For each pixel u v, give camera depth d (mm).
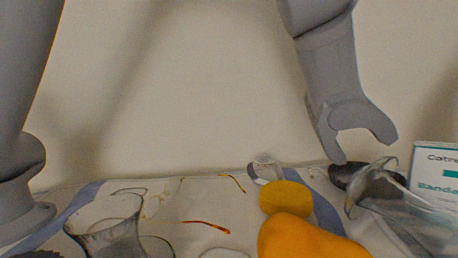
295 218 231
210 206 375
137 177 577
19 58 281
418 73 547
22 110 314
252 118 553
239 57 514
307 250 207
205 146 565
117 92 521
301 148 581
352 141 583
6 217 342
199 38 500
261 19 497
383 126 308
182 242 301
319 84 287
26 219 353
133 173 574
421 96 561
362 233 301
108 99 524
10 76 286
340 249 228
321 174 462
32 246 326
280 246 209
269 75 528
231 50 509
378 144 589
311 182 433
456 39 532
